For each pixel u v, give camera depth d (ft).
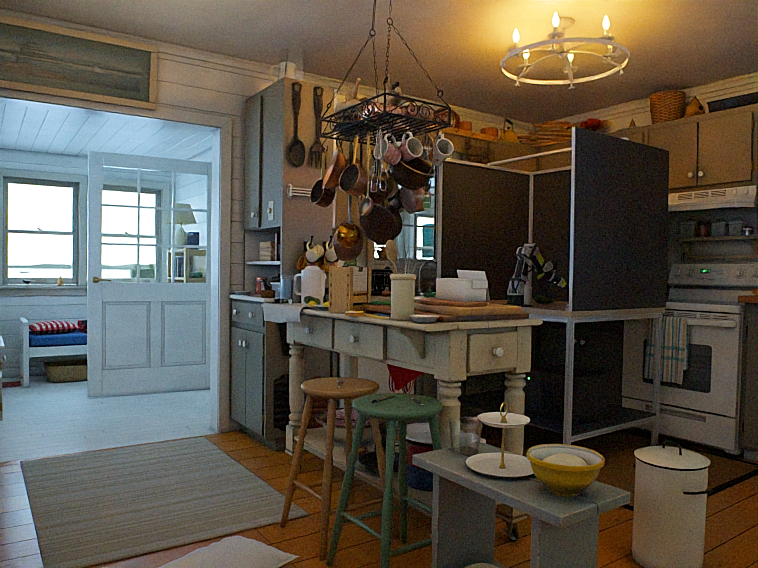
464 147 15.263
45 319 19.168
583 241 10.254
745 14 10.029
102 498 8.905
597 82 13.969
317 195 9.323
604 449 11.869
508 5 10.026
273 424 11.412
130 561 7.022
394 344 7.883
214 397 12.914
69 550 7.200
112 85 11.276
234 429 12.997
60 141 17.317
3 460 10.565
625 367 13.085
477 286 7.624
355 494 9.374
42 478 9.669
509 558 7.282
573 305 10.143
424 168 8.680
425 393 13.365
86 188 19.698
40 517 8.135
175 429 12.996
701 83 13.791
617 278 10.872
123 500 8.854
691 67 12.747
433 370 7.220
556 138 16.349
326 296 11.996
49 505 8.566
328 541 7.702
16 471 10.016
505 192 14.223
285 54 12.520
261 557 6.647
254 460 10.977
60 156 19.269
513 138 16.408
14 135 16.515
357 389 7.567
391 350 7.939
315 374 11.904
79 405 15.035
